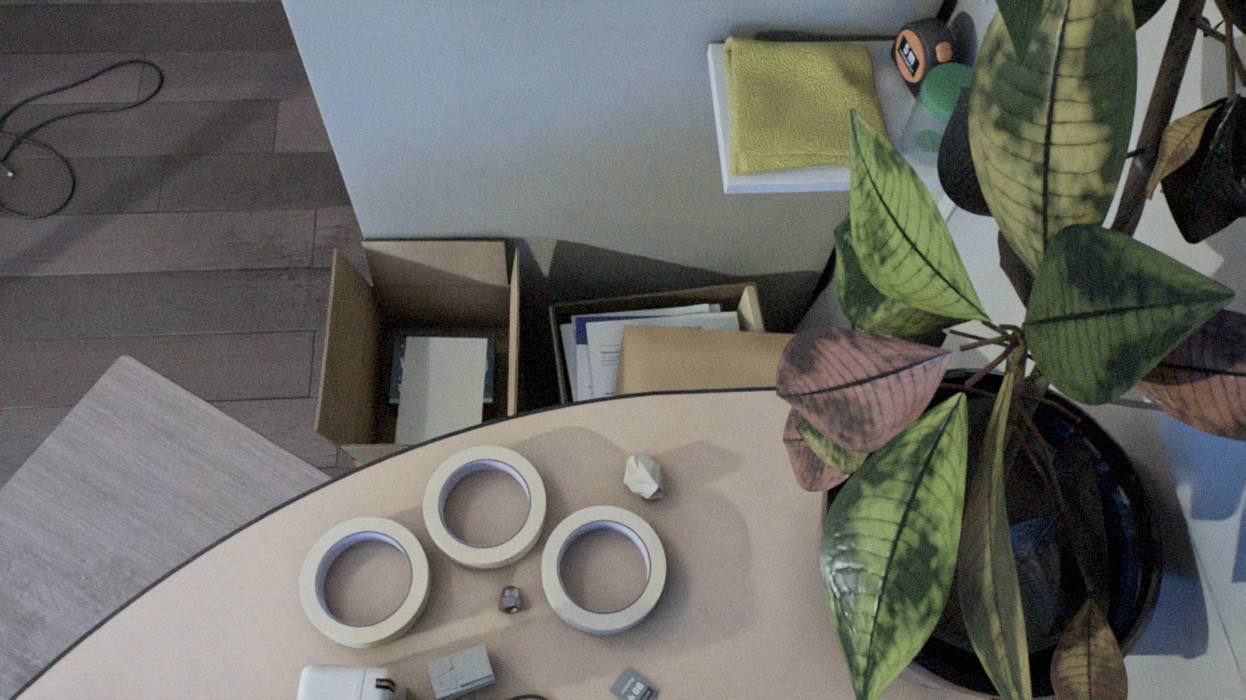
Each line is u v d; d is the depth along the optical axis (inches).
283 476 66.22
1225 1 17.65
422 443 36.64
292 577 34.40
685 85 45.46
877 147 19.89
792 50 41.76
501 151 48.98
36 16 81.86
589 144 48.91
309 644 33.48
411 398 58.63
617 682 33.30
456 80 44.24
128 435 66.93
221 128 77.97
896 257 20.40
